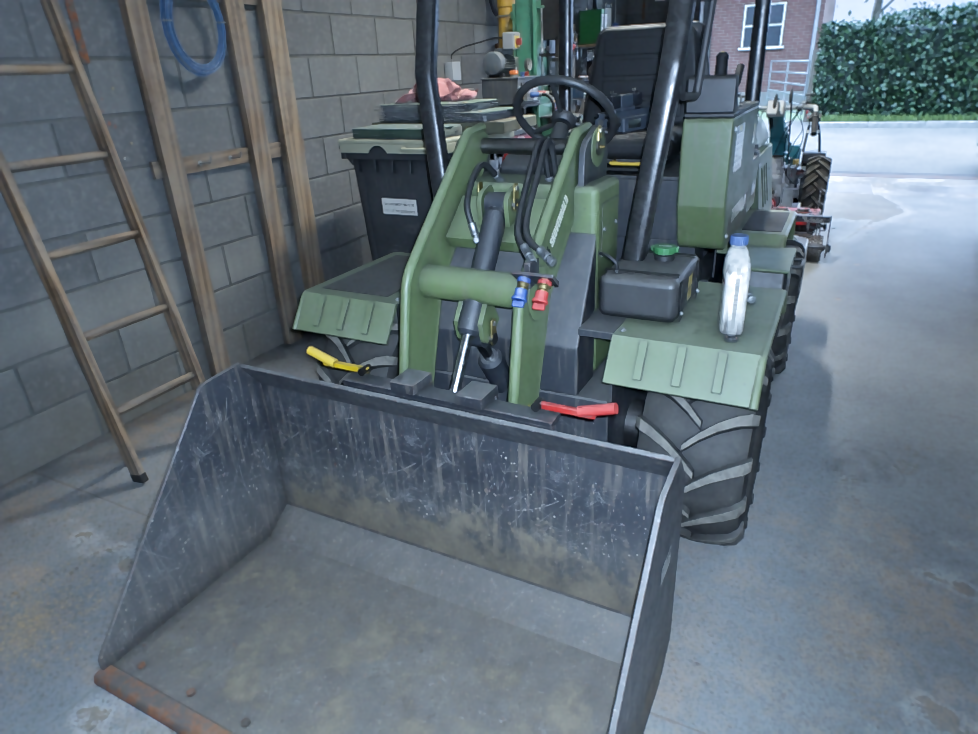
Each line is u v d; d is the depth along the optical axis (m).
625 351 1.627
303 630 1.635
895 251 4.594
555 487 1.499
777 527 1.972
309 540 1.928
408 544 1.825
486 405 1.543
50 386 2.456
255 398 1.840
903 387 2.749
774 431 2.474
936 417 2.515
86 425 2.605
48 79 2.287
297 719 1.409
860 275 4.139
